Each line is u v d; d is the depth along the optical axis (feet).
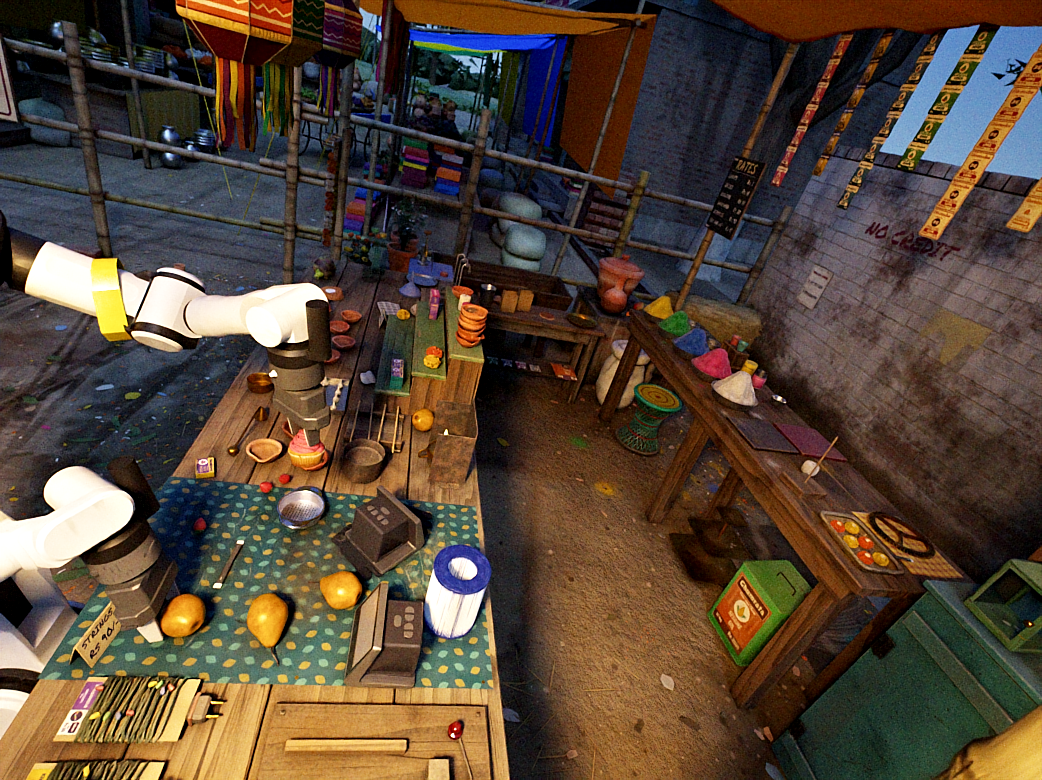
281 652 2.791
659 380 13.710
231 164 11.678
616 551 7.857
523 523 7.899
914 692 4.357
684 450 7.911
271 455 4.027
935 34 6.155
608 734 5.486
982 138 5.454
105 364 8.784
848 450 11.044
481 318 4.617
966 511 8.701
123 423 7.704
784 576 6.497
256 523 3.472
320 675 2.737
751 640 6.433
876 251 11.088
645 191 12.972
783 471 5.953
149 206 11.961
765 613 6.265
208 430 4.132
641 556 7.893
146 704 2.370
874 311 10.935
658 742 5.538
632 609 6.984
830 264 12.239
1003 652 3.830
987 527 8.371
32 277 2.550
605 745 5.382
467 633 3.138
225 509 3.510
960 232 9.455
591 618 6.701
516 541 7.546
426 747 2.512
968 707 3.968
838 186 12.349
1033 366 8.085
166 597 2.839
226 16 2.907
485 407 10.498
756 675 5.885
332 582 3.024
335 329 5.890
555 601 6.796
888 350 10.496
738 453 6.586
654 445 10.447
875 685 4.684
